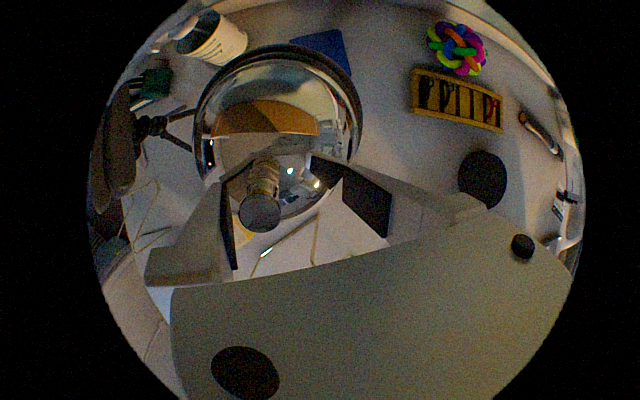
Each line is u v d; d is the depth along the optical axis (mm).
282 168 81
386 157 303
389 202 75
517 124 274
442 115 261
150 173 315
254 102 73
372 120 290
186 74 265
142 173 315
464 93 252
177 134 296
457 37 177
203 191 323
